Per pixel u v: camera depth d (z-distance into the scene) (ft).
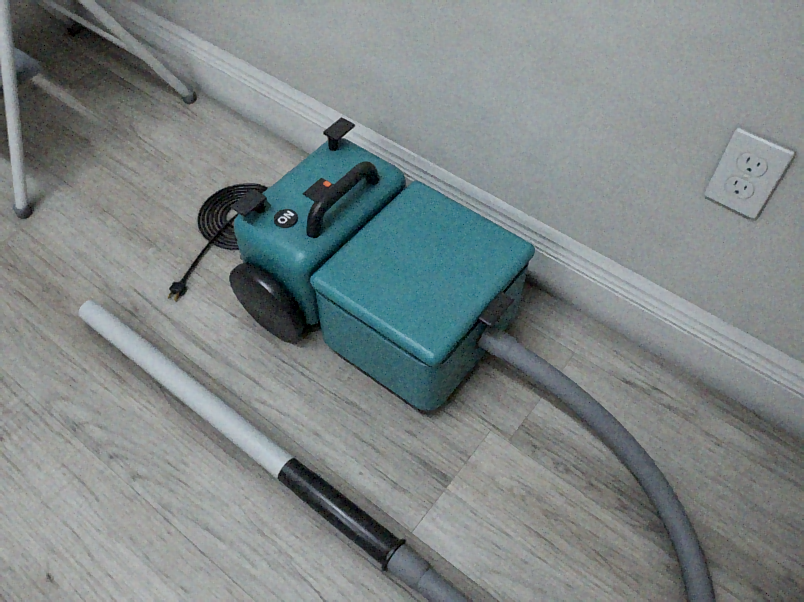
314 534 3.377
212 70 4.949
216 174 4.749
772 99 2.649
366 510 3.443
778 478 3.530
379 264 3.479
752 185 2.911
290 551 3.332
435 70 3.654
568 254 3.883
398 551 3.192
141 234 4.450
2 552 3.332
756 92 2.670
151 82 5.299
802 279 3.078
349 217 3.610
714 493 3.487
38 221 4.513
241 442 3.524
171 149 4.888
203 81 5.127
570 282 3.997
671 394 3.799
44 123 5.042
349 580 3.256
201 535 3.375
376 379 3.718
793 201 2.865
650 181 3.250
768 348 3.438
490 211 4.065
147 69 5.388
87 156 4.850
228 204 4.572
